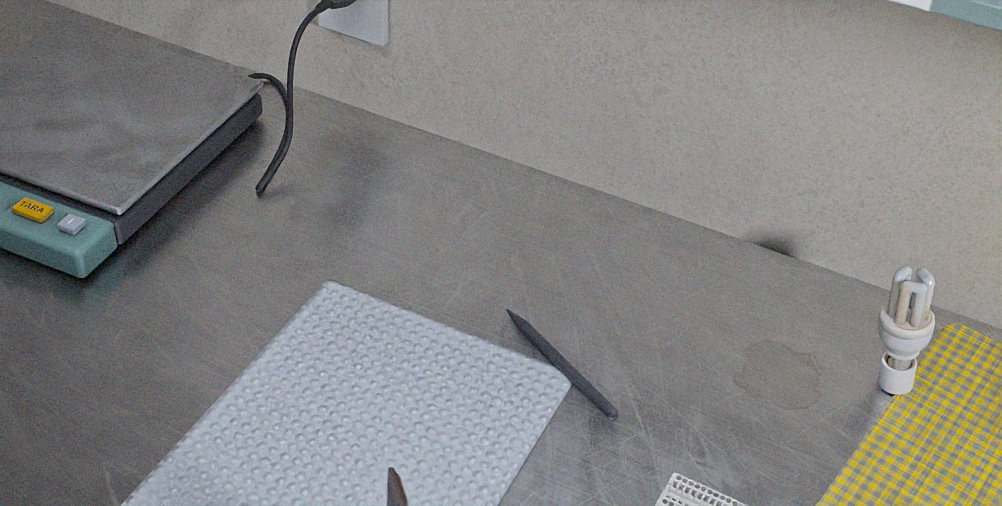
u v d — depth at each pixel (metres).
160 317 1.048
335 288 1.092
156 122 1.178
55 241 1.055
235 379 1.003
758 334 1.092
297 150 1.235
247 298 1.074
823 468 0.984
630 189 1.228
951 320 1.127
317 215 1.164
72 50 1.256
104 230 1.074
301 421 0.973
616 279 1.131
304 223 1.154
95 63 1.243
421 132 1.275
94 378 0.992
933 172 1.077
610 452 0.978
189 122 1.182
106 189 1.099
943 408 1.040
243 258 1.111
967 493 0.974
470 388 1.013
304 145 1.242
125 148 1.144
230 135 1.219
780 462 0.985
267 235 1.137
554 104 1.206
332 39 1.278
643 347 1.068
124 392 0.983
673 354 1.065
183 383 0.995
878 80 1.049
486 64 1.213
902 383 1.040
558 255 1.149
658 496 0.950
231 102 1.212
